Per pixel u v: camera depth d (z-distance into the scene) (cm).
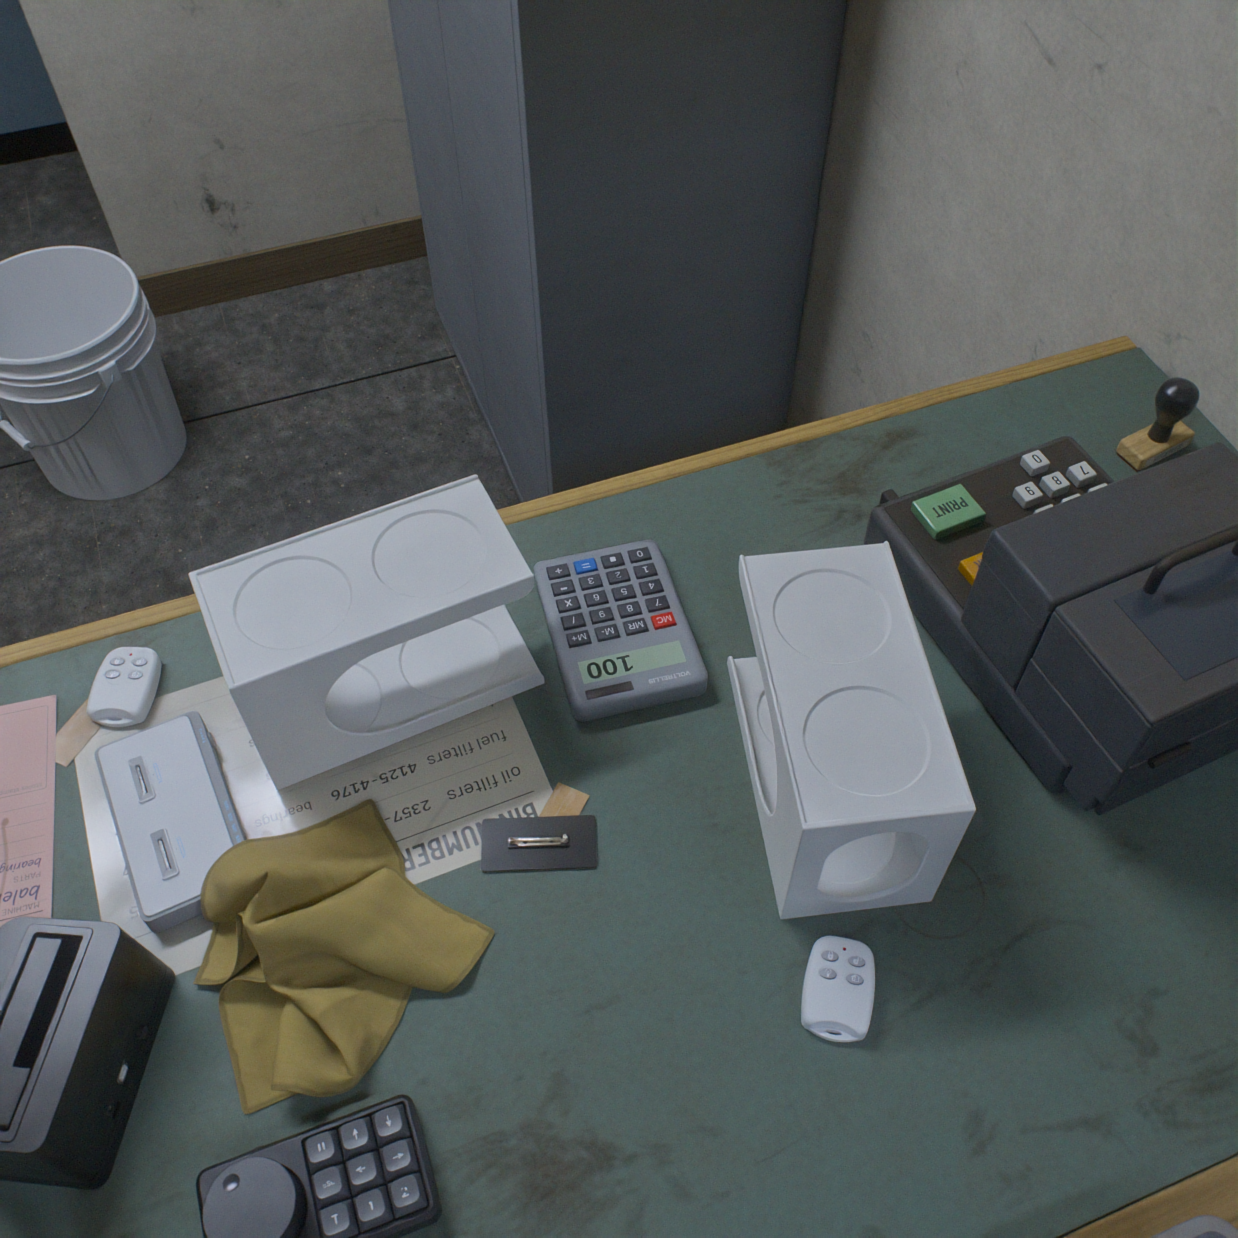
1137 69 102.3
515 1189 67.9
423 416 239.7
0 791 82.7
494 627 90.9
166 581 214.2
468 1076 71.6
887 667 74.6
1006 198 124.6
